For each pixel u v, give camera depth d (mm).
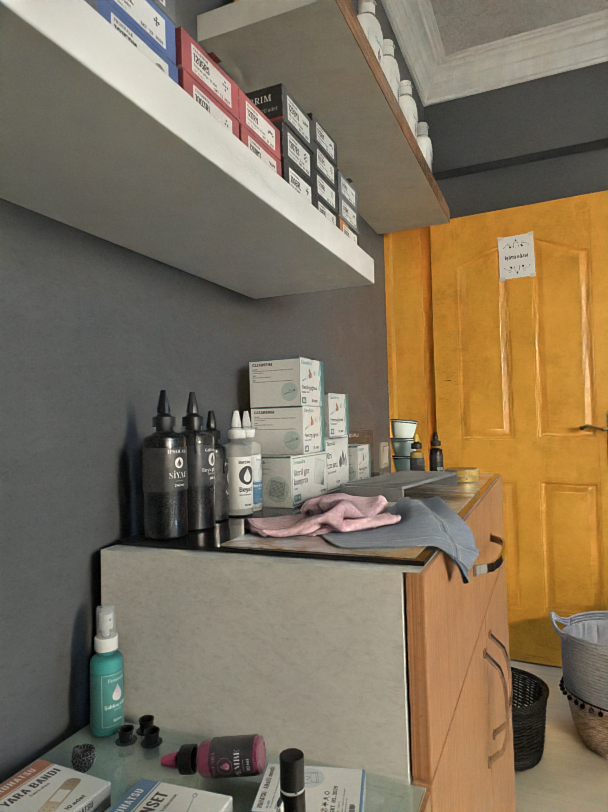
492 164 2649
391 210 1687
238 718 580
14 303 589
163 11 488
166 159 502
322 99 1098
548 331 2494
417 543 591
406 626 525
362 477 1207
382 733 522
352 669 534
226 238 718
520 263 2545
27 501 594
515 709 1728
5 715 563
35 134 455
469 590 772
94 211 618
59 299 643
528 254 2531
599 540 2405
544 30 2429
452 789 596
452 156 2685
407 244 2793
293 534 645
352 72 1017
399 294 2806
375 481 981
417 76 2529
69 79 385
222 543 631
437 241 2709
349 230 919
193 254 782
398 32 2225
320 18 880
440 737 549
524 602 2525
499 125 2605
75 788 476
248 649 577
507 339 2577
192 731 601
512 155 2581
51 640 617
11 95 402
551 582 2485
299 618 555
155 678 621
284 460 886
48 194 570
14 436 583
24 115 427
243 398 1022
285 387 939
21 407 592
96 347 693
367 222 1782
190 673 603
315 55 967
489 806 876
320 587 547
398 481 971
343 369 1530
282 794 337
